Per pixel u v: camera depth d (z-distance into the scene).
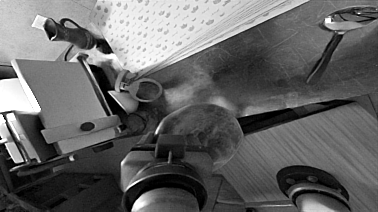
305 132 0.416
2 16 0.445
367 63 0.252
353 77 0.264
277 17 0.293
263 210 0.447
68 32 0.456
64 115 0.456
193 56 0.396
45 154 0.401
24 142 0.436
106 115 0.542
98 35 0.551
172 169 0.105
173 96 0.460
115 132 0.549
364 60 0.253
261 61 0.325
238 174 0.550
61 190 2.204
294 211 0.404
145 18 0.421
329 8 0.257
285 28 0.291
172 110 0.476
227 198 0.985
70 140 0.447
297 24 0.282
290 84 0.311
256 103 0.352
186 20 0.367
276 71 0.317
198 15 0.351
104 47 0.552
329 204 0.316
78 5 0.476
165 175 0.099
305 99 0.305
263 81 0.333
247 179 0.538
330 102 0.428
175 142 0.141
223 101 0.389
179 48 0.397
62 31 0.440
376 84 0.253
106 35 0.509
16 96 0.567
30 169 0.383
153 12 0.404
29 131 0.386
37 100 0.424
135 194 0.105
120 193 1.473
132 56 0.482
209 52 0.373
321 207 0.319
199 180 0.105
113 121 0.518
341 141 0.384
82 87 0.516
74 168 3.148
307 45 0.283
